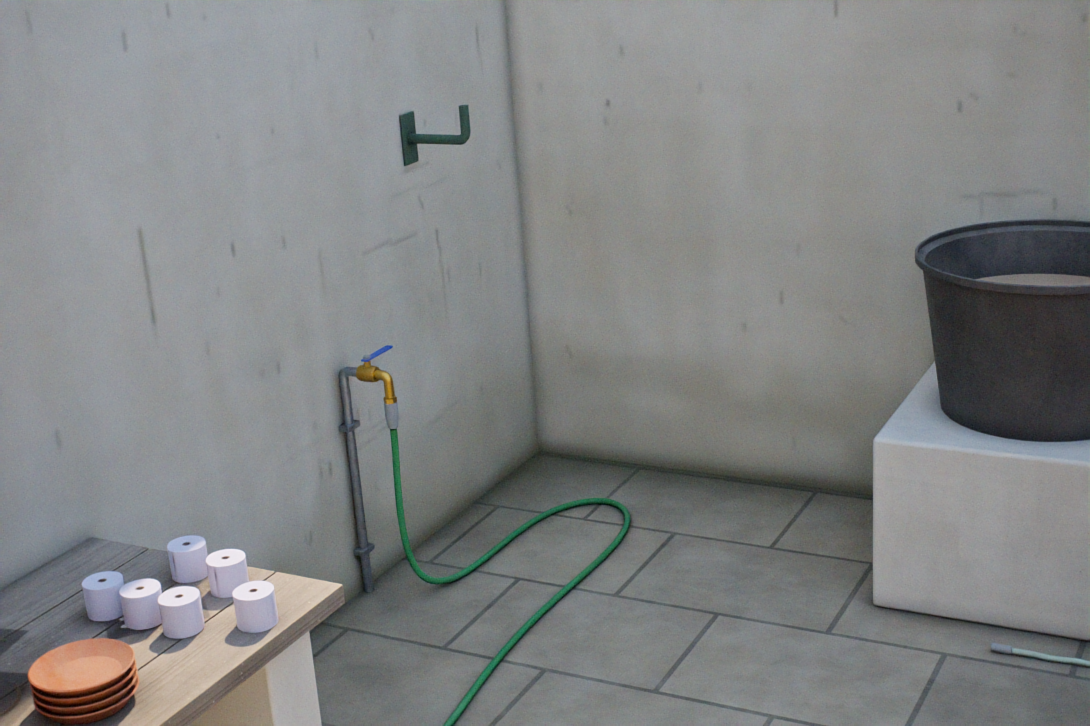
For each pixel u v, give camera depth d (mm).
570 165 4026
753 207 3825
